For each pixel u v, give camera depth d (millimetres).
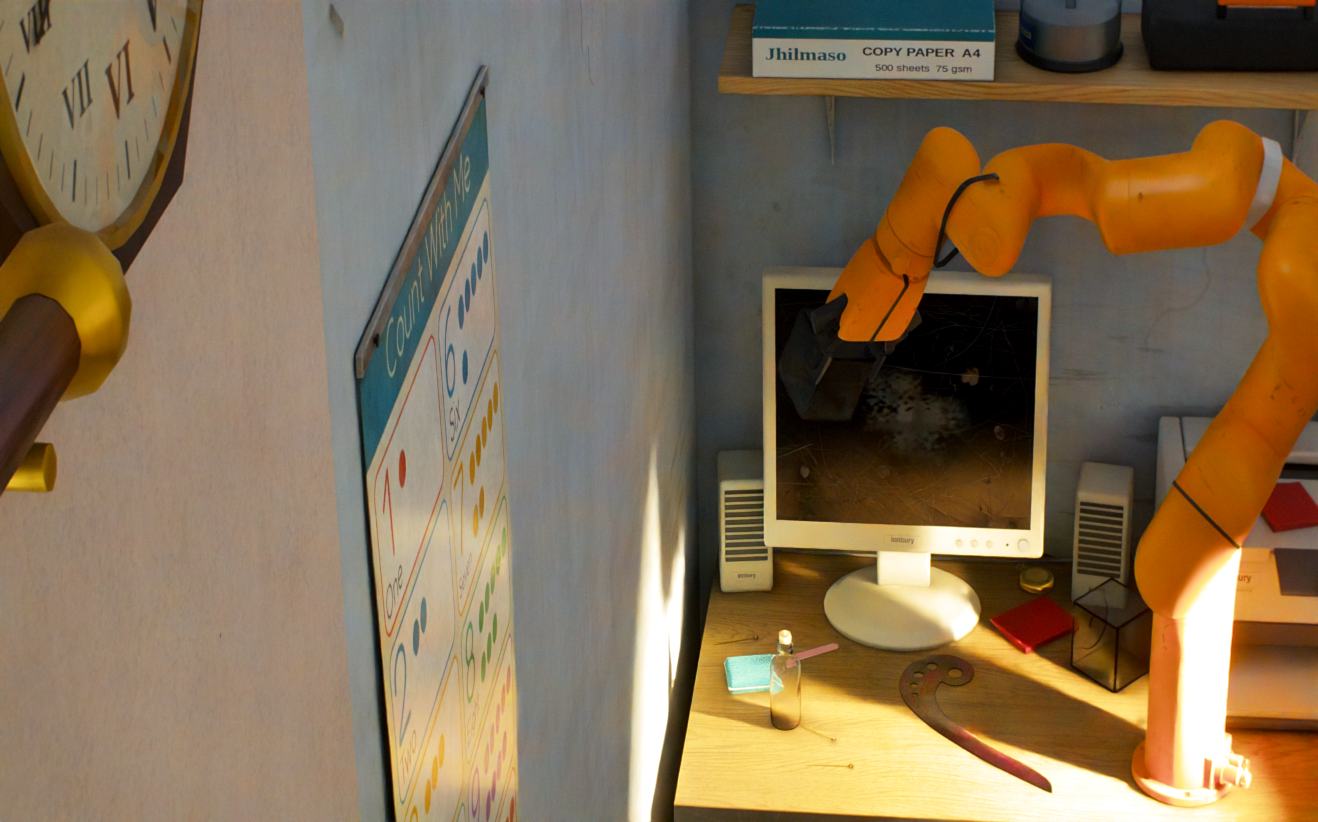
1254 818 3023
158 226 1164
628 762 2879
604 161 2580
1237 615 3204
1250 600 3194
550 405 2281
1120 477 3380
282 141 1372
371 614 1607
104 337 738
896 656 3328
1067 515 3503
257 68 1320
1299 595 3078
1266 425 2852
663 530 3162
